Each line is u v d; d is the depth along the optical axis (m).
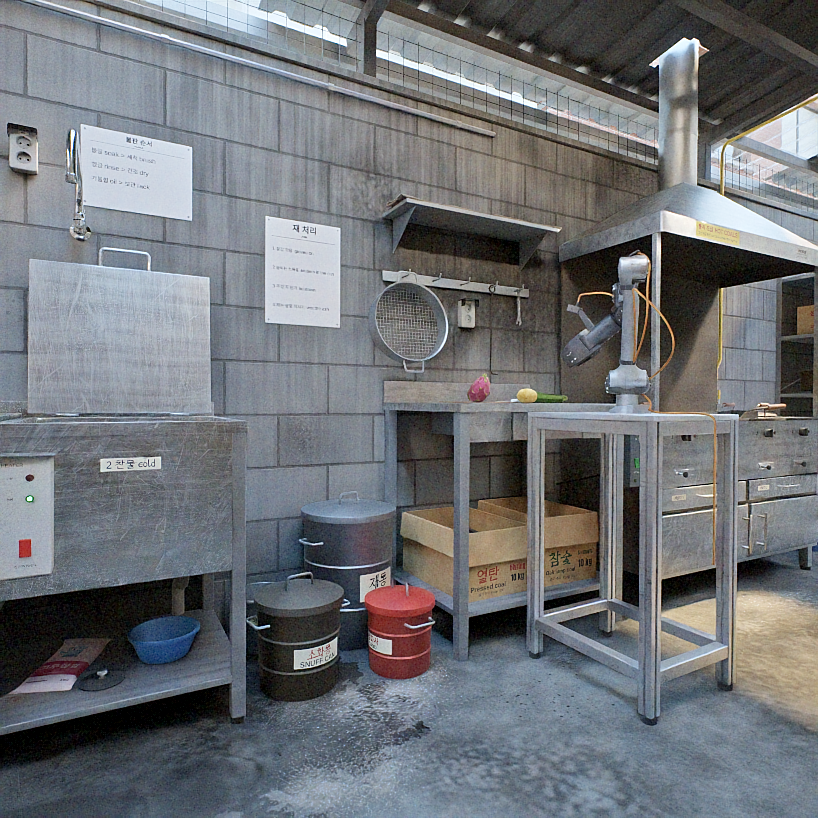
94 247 1.826
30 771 1.274
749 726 1.467
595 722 1.481
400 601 1.721
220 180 2.012
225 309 2.025
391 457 2.281
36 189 1.749
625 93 3.052
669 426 1.485
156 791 1.211
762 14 2.597
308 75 2.163
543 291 2.741
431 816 1.142
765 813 1.155
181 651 1.543
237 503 1.459
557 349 2.788
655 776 1.268
